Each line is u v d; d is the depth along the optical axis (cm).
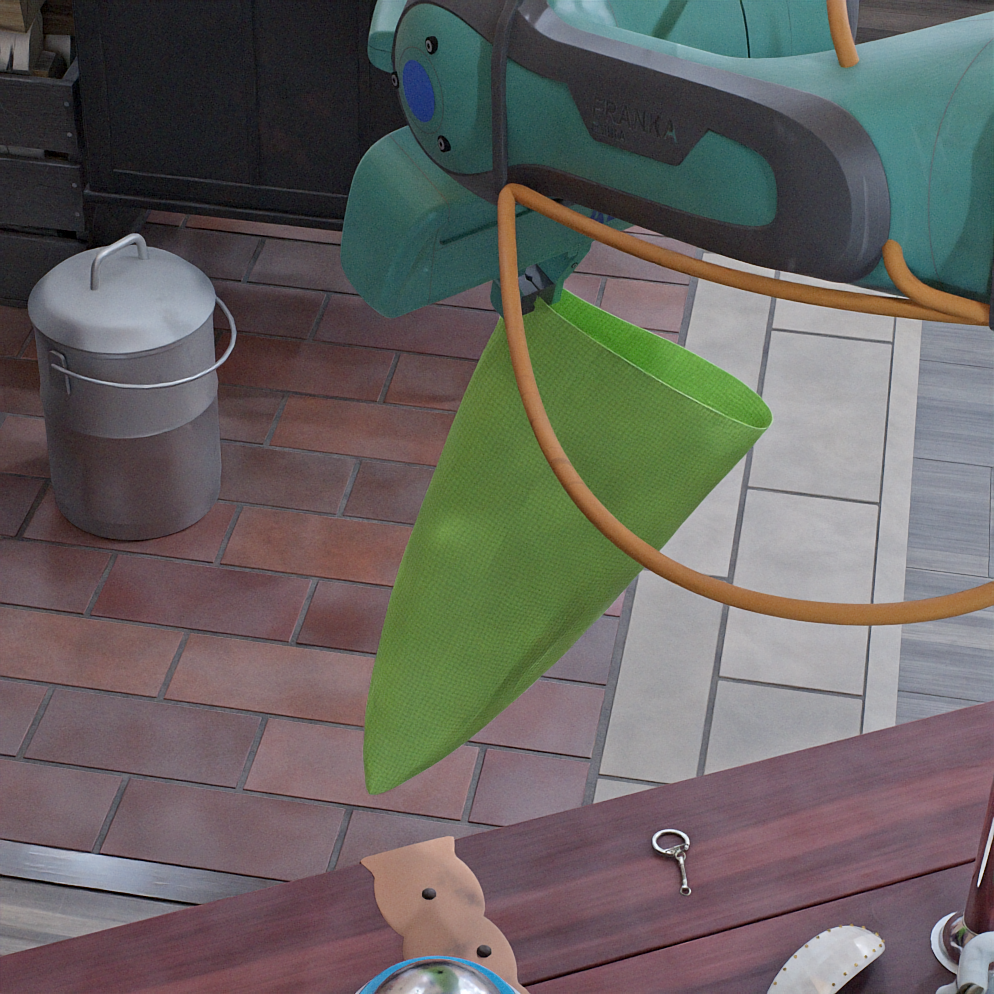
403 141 106.2
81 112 265.2
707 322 281.5
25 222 272.7
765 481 258.1
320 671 232.9
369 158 106.2
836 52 76.2
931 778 151.3
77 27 248.2
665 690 231.9
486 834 146.6
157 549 246.7
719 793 149.8
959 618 243.1
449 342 277.1
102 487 243.3
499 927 140.7
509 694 129.8
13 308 280.3
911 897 143.4
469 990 121.9
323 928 140.4
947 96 73.5
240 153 254.5
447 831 216.6
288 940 139.6
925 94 73.9
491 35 86.0
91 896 211.1
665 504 123.1
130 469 241.6
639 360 122.5
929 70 74.3
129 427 238.4
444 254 107.9
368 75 245.8
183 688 230.5
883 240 75.3
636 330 121.0
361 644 236.0
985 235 73.2
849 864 145.3
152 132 254.8
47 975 137.1
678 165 79.9
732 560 247.8
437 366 273.2
